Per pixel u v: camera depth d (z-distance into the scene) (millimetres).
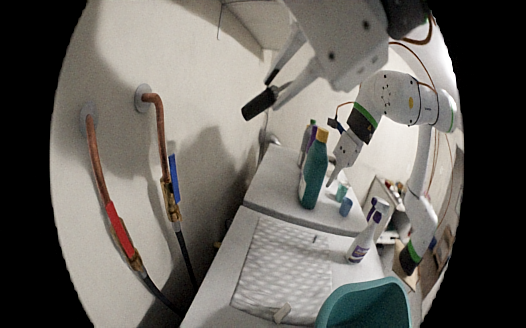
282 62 169
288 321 225
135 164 209
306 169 583
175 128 325
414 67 572
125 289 138
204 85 411
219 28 385
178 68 280
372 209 295
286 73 1330
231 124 703
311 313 232
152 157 259
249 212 528
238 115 774
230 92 612
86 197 76
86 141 76
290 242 434
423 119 118
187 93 342
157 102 183
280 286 307
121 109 152
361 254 322
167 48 224
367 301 156
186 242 446
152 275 254
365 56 65
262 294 285
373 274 287
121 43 104
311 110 1370
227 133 676
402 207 742
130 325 99
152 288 176
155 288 186
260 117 1356
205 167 526
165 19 183
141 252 223
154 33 172
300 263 369
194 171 454
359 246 323
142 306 181
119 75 126
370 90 260
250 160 1277
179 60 275
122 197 175
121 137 163
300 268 354
